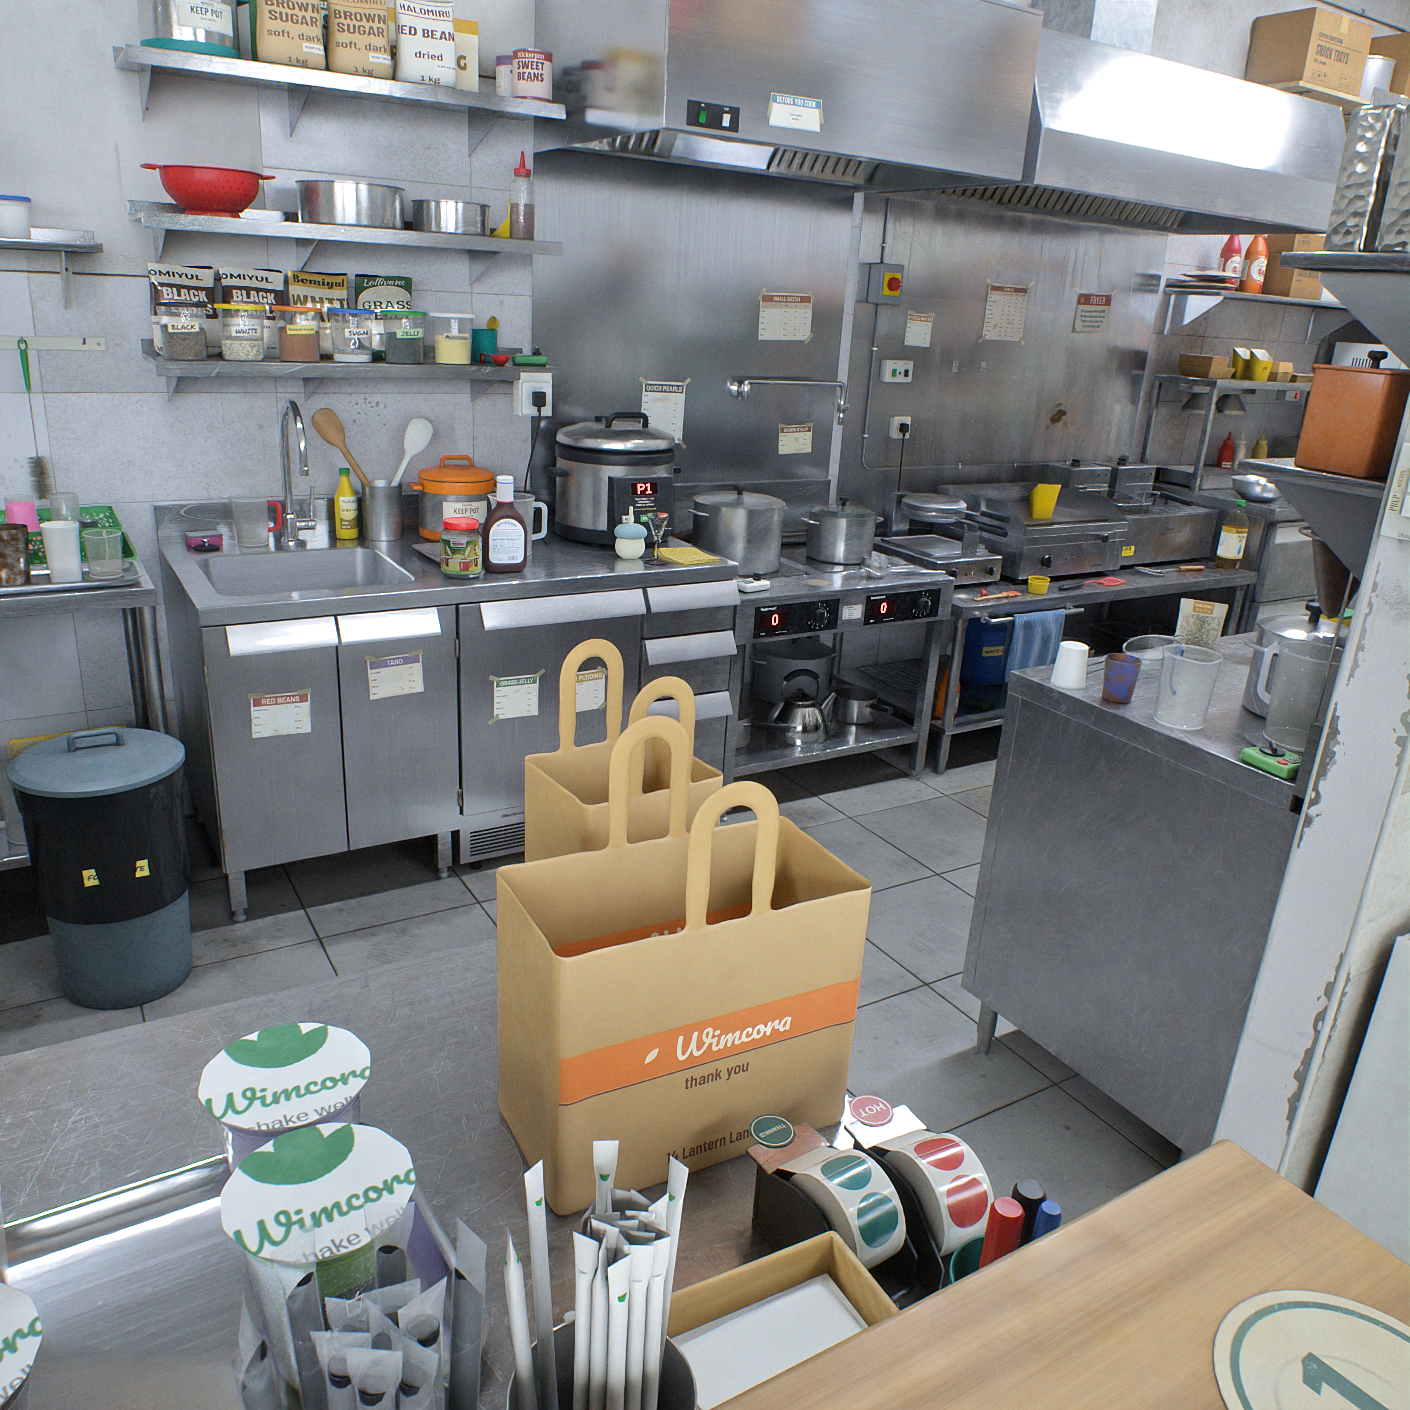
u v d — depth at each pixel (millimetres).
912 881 3089
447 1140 797
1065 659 2015
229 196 2551
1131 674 1941
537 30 2978
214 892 2820
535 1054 733
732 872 866
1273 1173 555
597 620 2895
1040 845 2102
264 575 2905
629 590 2910
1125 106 3240
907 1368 441
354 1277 566
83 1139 774
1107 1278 488
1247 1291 485
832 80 2682
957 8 2794
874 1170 688
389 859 3036
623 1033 708
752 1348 590
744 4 2508
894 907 2945
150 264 2661
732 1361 582
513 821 2991
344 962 2564
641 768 884
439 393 3199
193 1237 697
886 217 3762
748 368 3676
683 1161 772
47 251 2607
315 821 2674
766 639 3199
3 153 2503
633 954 691
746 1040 762
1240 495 4487
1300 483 1579
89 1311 641
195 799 2948
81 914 2241
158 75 2606
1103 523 4020
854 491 4079
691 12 2453
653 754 1027
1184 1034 1875
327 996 949
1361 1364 450
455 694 2757
